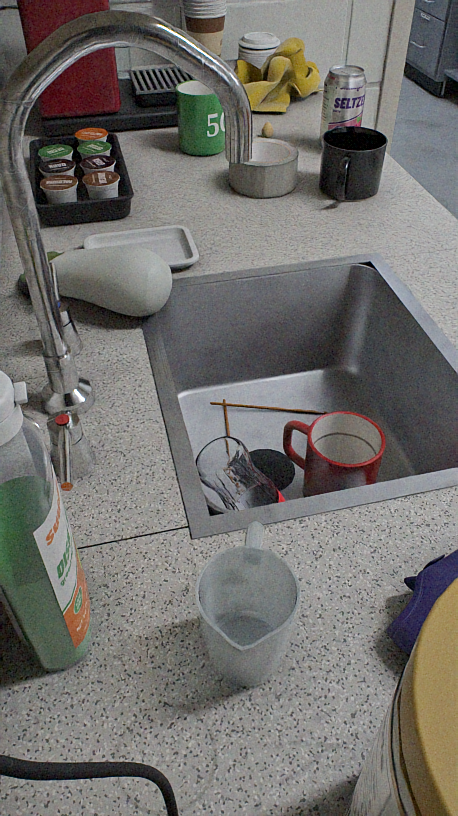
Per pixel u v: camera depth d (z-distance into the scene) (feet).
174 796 1.129
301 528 1.673
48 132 3.599
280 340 2.798
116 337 2.276
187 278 2.551
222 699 1.353
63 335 1.854
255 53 4.509
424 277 2.563
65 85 3.459
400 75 5.273
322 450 2.413
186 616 1.492
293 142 3.593
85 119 3.607
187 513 1.703
